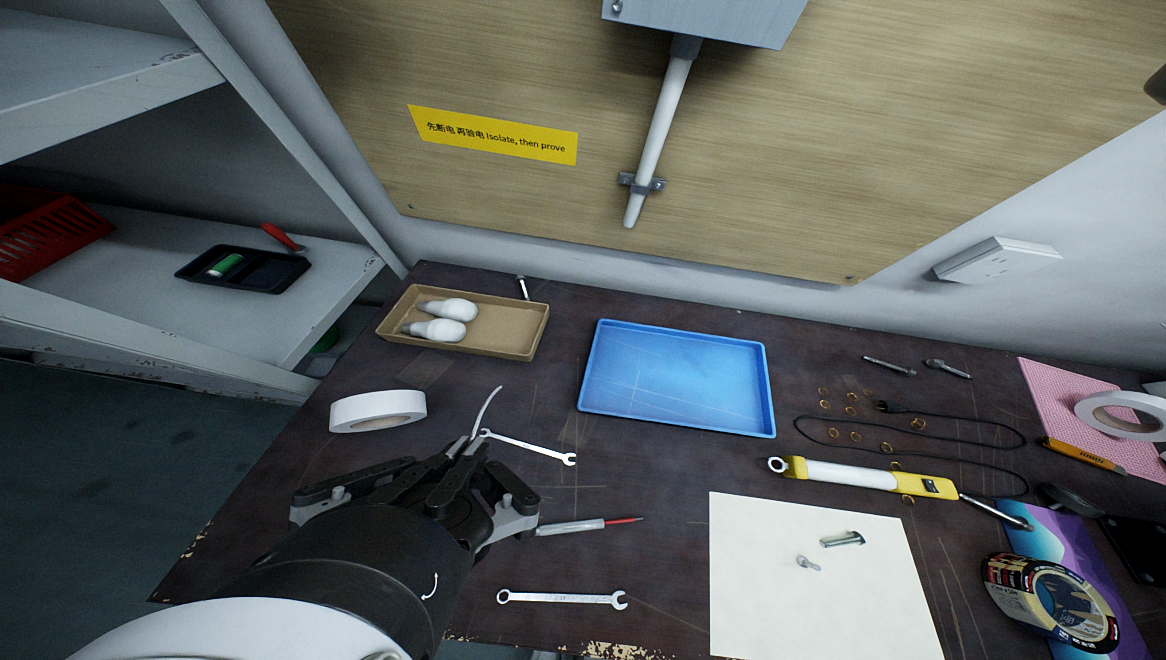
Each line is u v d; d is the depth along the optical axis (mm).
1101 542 505
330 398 502
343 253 643
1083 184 373
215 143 489
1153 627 445
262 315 543
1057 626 396
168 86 305
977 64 274
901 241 470
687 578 419
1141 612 454
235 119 444
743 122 344
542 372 569
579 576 408
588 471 482
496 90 347
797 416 574
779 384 609
